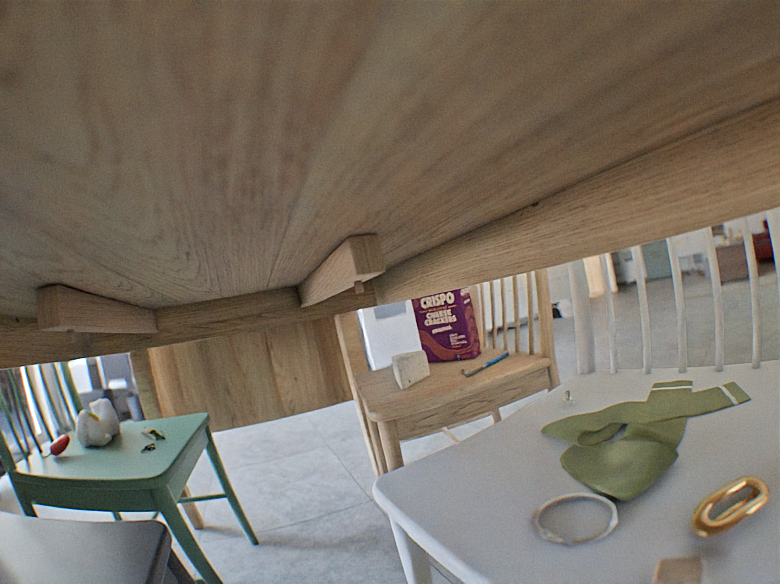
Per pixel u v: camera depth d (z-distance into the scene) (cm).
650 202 19.9
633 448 19.0
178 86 7.0
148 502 32.1
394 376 83.0
